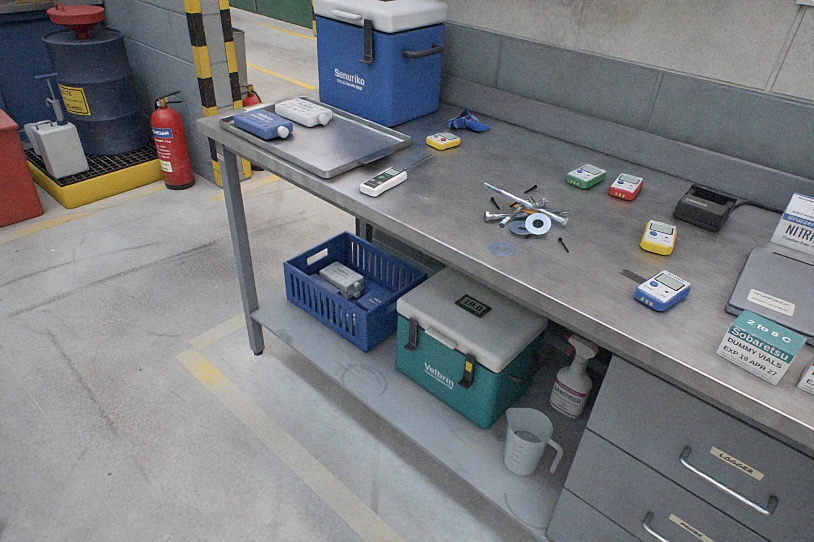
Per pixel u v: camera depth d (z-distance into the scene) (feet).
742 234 3.633
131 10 9.489
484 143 4.729
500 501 4.393
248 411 5.884
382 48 4.529
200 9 8.309
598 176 4.123
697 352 2.667
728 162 4.037
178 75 9.318
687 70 4.049
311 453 5.492
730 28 3.763
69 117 9.588
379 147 4.531
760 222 3.781
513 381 4.698
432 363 5.052
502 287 3.189
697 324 2.842
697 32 3.905
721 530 2.999
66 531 4.739
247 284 5.918
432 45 4.860
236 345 6.704
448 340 4.698
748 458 2.704
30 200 8.736
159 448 5.461
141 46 9.796
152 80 10.065
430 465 5.439
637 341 2.722
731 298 2.924
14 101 9.842
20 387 6.017
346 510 5.008
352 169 4.185
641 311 2.911
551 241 3.453
